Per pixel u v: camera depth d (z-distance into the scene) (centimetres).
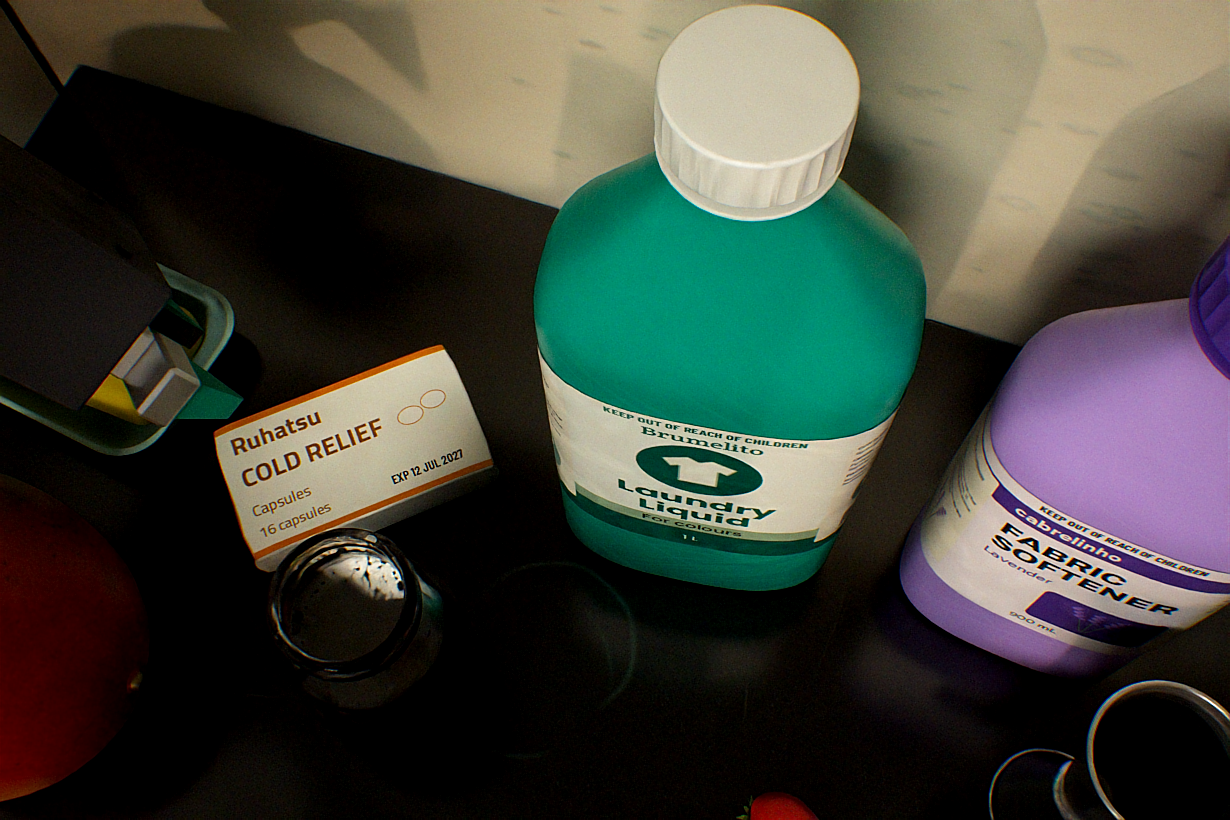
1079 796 38.9
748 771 47.3
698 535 44.1
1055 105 41.1
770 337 31.7
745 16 27.4
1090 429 33.1
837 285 30.8
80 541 44.2
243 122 60.0
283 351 54.9
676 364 32.9
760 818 44.6
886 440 52.6
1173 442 31.9
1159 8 36.2
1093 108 40.6
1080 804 39.3
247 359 54.8
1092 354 33.2
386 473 50.2
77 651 41.9
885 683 48.5
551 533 51.3
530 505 51.8
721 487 39.4
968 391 53.4
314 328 55.4
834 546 50.8
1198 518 33.2
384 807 47.1
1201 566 34.9
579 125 51.5
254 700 48.8
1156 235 45.0
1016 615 43.8
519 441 53.0
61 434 53.6
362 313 55.6
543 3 45.5
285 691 48.9
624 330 32.6
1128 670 48.5
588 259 32.4
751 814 45.2
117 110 60.4
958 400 53.3
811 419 33.9
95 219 41.7
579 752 47.7
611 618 49.8
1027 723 47.8
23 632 41.1
